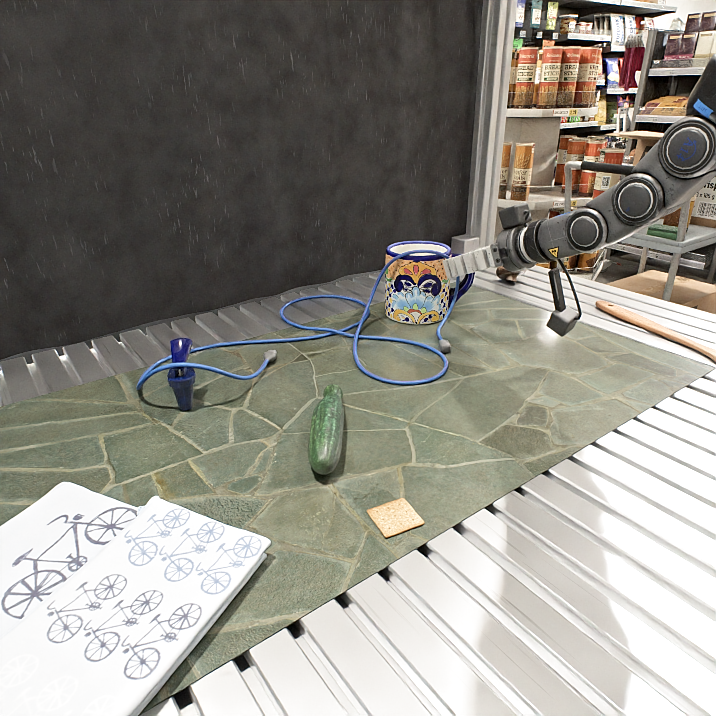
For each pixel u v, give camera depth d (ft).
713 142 1.368
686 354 2.184
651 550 1.268
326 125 2.705
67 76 2.021
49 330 2.273
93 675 0.952
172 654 0.981
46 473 1.540
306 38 2.498
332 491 1.459
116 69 2.115
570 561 1.252
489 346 2.262
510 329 2.418
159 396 1.920
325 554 1.262
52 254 2.171
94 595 1.113
